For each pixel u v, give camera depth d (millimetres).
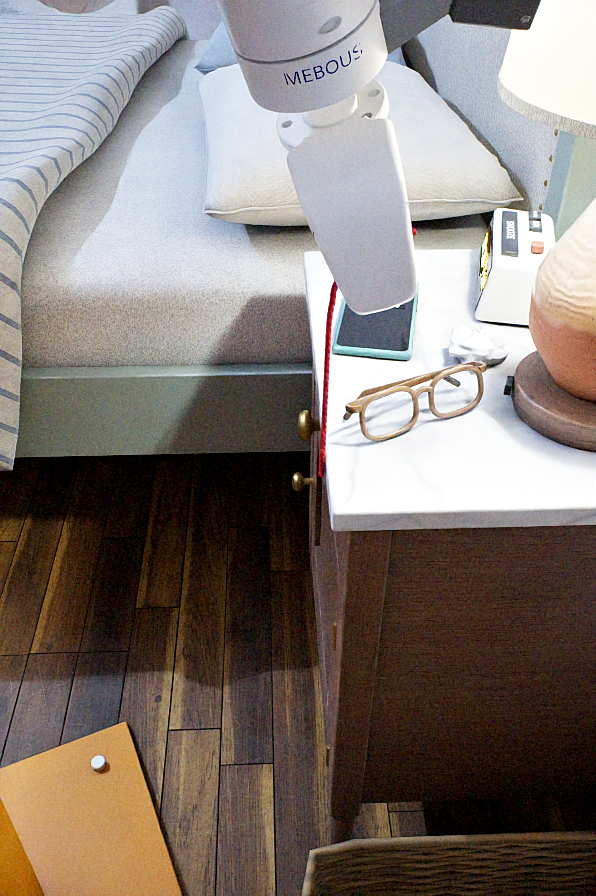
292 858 969
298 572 1329
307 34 365
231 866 962
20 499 1466
